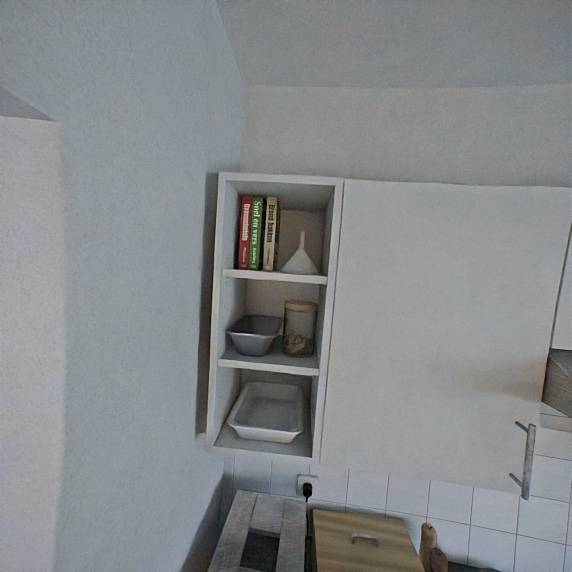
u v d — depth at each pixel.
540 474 0.963
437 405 0.645
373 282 0.632
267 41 0.750
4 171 0.291
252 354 0.721
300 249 0.761
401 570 0.833
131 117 0.384
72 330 0.311
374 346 0.644
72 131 0.294
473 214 0.602
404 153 0.913
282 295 0.966
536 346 0.616
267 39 0.744
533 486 0.969
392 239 0.620
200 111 0.606
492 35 0.703
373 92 0.904
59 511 0.322
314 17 0.673
